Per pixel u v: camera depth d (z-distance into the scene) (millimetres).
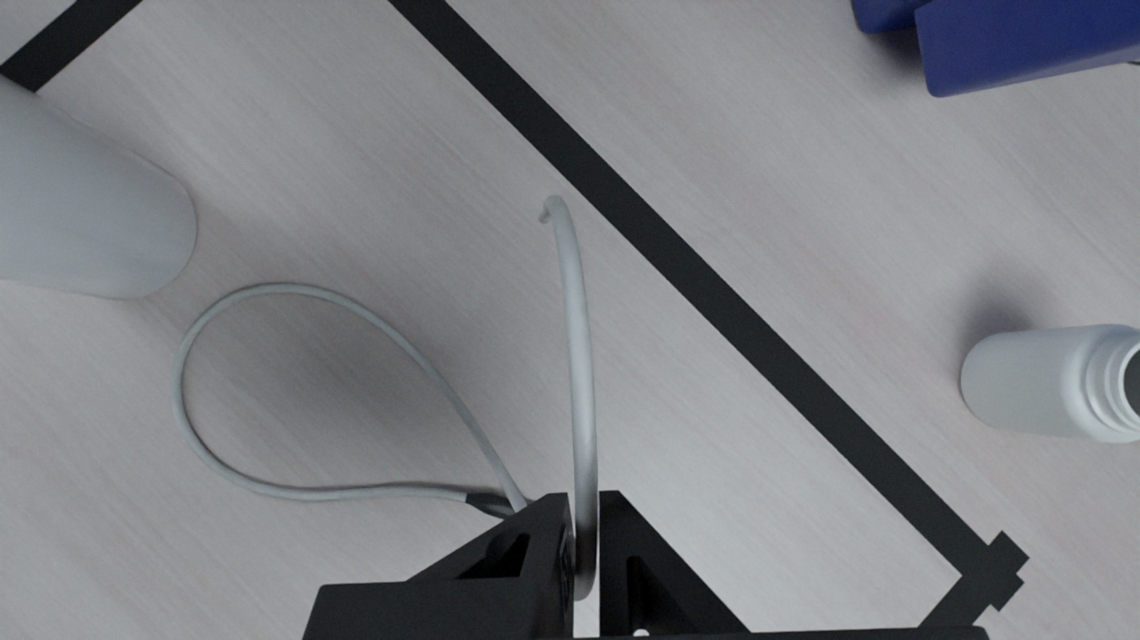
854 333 343
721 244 340
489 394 328
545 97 337
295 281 324
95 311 316
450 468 325
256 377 320
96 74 322
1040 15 238
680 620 122
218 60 326
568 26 340
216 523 316
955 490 342
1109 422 271
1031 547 344
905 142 350
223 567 315
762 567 333
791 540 335
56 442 312
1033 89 356
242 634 314
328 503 320
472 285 330
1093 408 272
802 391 339
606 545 132
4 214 204
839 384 341
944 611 339
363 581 319
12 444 311
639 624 144
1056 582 344
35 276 242
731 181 342
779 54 347
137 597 312
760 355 338
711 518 333
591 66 339
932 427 343
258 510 317
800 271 342
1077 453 348
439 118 333
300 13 330
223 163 324
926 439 343
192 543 314
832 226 345
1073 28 227
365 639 93
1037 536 344
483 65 335
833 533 337
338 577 319
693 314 337
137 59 323
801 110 346
